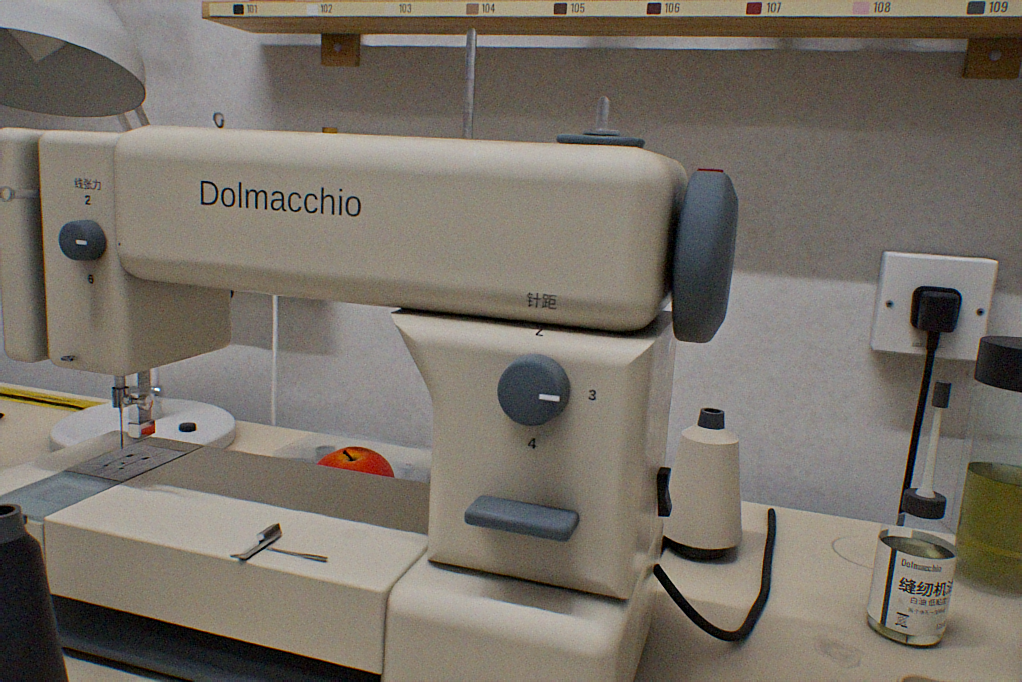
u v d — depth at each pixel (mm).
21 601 395
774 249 783
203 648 466
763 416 811
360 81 879
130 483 512
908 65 725
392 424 934
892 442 779
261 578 421
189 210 439
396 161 402
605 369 378
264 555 429
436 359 403
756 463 820
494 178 387
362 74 877
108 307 469
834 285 772
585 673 375
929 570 527
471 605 394
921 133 730
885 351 737
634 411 381
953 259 709
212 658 458
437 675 399
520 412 379
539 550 403
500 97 837
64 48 618
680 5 681
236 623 430
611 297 379
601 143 396
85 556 454
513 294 394
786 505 818
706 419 643
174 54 940
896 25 660
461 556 417
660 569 497
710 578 620
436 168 395
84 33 523
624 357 377
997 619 583
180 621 441
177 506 483
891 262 723
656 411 420
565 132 823
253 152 424
